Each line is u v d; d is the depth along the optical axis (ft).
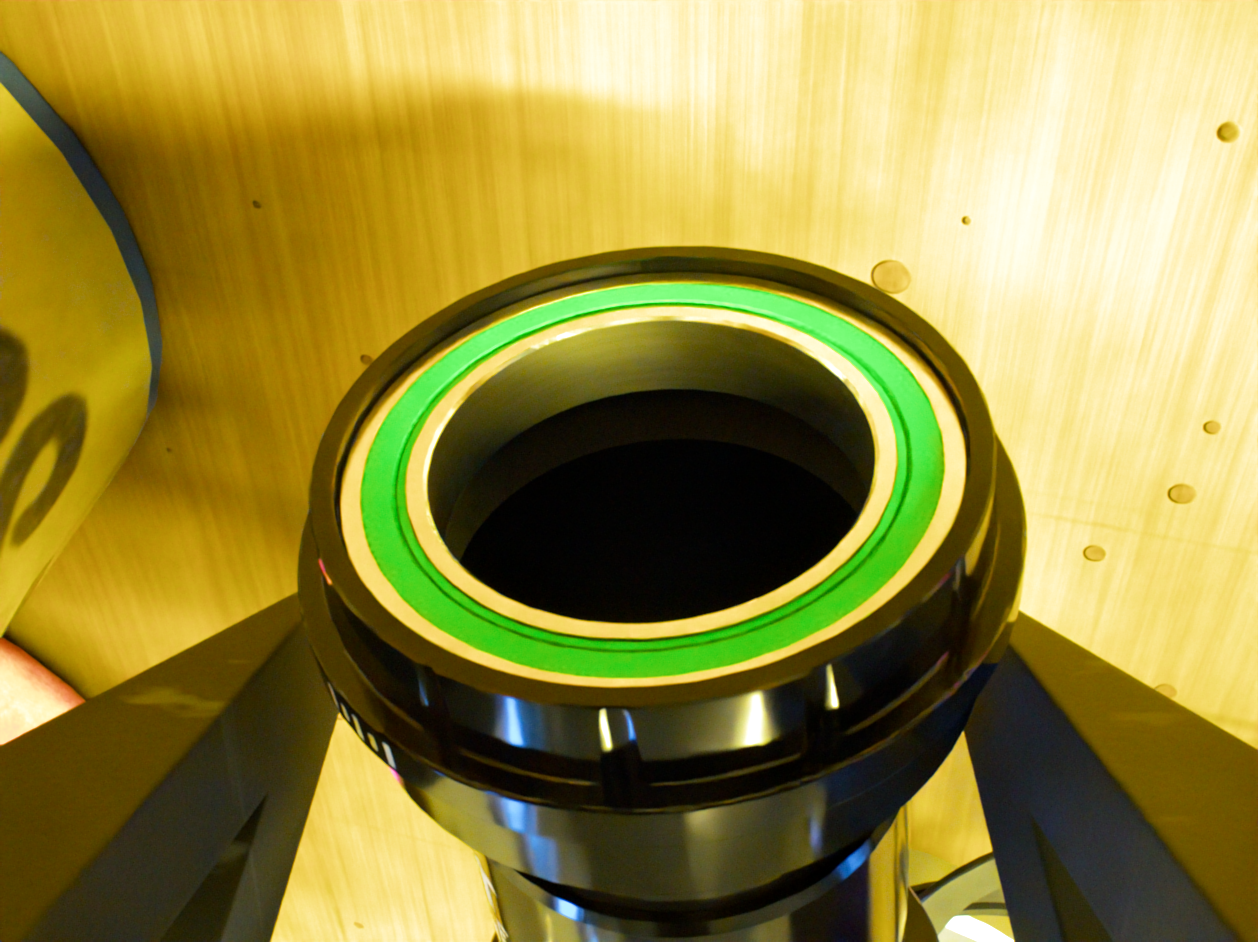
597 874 0.323
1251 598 0.627
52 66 0.611
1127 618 0.653
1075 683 0.340
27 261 0.597
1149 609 0.646
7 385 0.586
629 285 0.388
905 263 0.563
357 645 0.320
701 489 0.418
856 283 0.373
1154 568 0.630
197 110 0.606
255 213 0.634
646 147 0.560
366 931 1.045
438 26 0.550
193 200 0.638
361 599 0.312
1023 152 0.520
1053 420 0.593
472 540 0.387
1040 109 0.508
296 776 0.375
